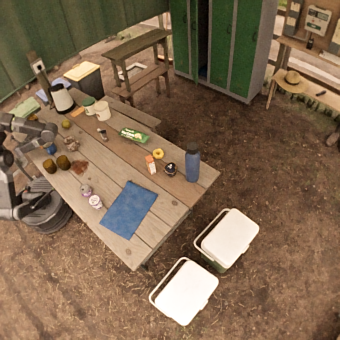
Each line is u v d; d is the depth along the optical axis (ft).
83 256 5.901
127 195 4.119
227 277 5.346
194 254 5.777
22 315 4.868
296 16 5.716
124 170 4.476
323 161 7.132
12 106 10.711
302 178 6.816
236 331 4.533
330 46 5.486
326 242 5.518
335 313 4.345
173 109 9.128
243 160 7.406
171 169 4.209
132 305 5.095
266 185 6.789
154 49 8.120
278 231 5.905
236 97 9.042
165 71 8.385
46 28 5.253
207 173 4.294
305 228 5.850
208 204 6.588
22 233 6.371
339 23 4.896
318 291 4.780
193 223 6.286
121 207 3.986
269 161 7.305
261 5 5.605
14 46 4.831
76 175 4.494
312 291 4.812
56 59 6.103
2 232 6.392
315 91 7.003
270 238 5.817
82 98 6.067
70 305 5.098
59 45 5.900
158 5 7.787
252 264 5.466
